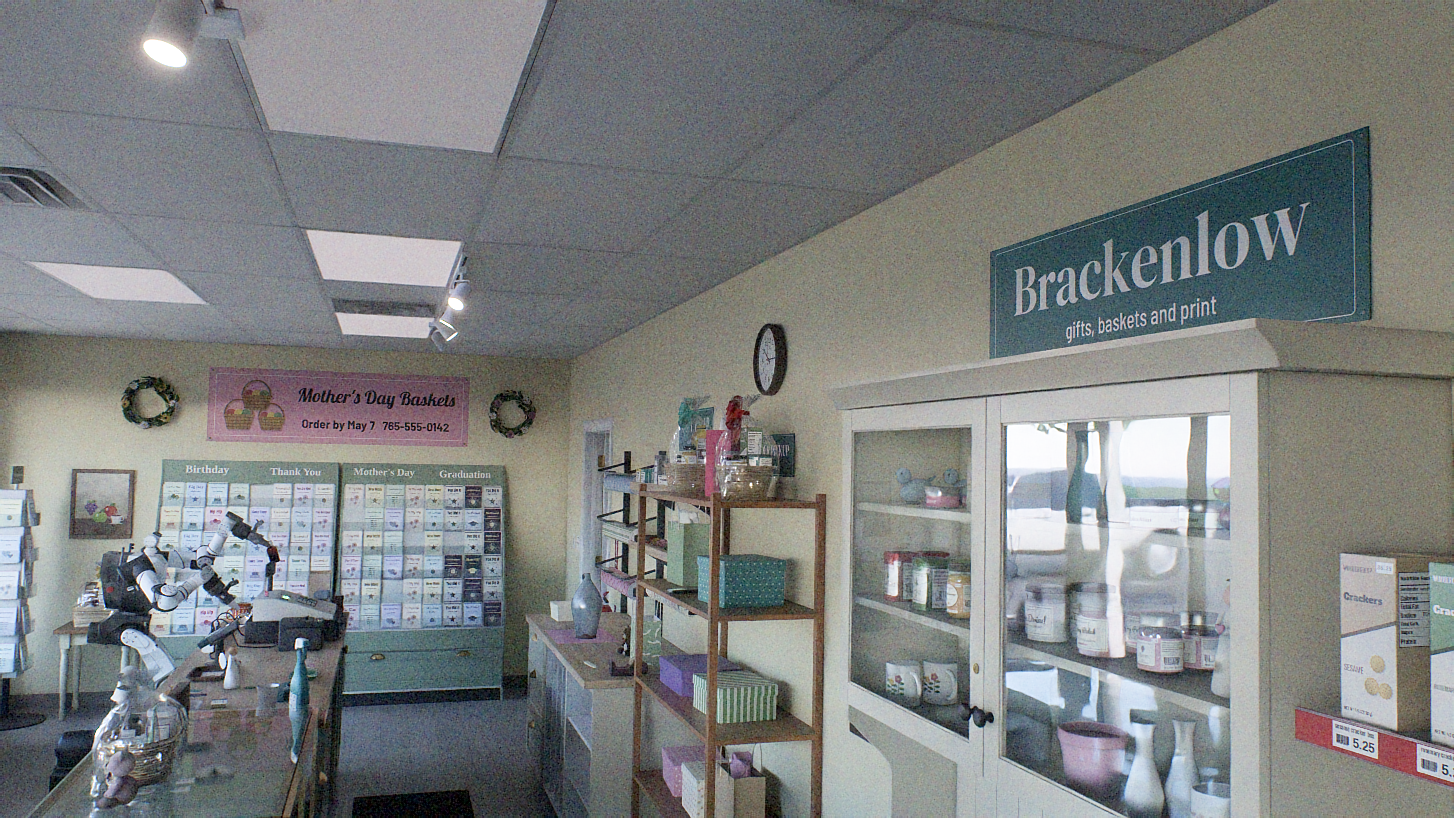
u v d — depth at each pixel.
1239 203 1.914
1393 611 1.165
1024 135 2.589
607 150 2.847
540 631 5.835
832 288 3.687
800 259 3.986
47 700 7.691
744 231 3.820
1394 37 1.630
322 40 2.120
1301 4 1.802
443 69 2.268
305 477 8.223
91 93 2.467
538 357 8.835
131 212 3.704
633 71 2.261
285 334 7.480
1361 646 1.202
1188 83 2.055
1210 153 1.993
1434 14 1.568
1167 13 1.918
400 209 3.582
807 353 3.886
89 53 2.216
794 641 3.909
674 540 4.447
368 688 7.924
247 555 7.910
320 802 4.325
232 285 5.302
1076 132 2.390
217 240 4.170
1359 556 1.208
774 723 3.754
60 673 7.334
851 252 3.544
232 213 3.690
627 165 2.989
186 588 5.619
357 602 8.018
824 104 2.445
